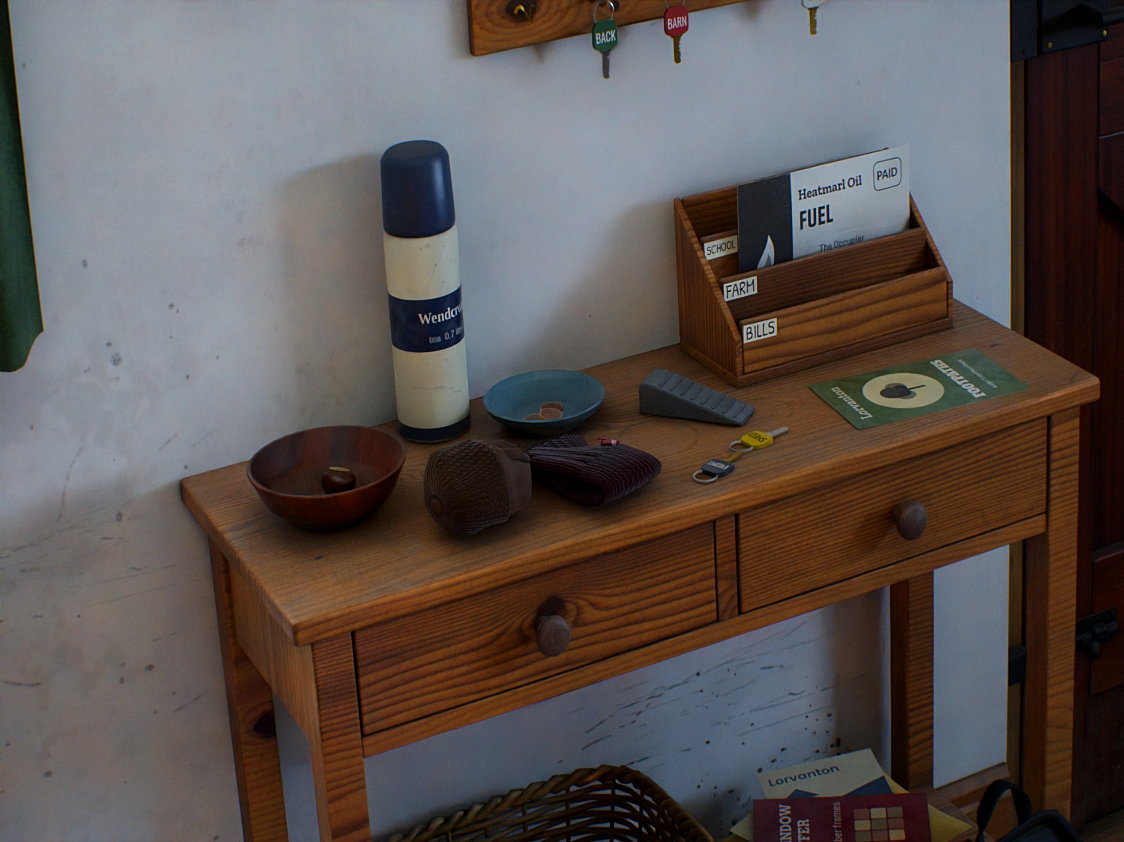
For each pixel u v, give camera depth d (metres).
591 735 2.829
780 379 2.614
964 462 2.519
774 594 2.450
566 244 2.638
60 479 2.441
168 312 2.448
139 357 2.446
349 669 2.245
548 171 2.604
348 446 2.438
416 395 2.511
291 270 2.498
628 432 2.518
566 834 2.761
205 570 2.544
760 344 2.596
